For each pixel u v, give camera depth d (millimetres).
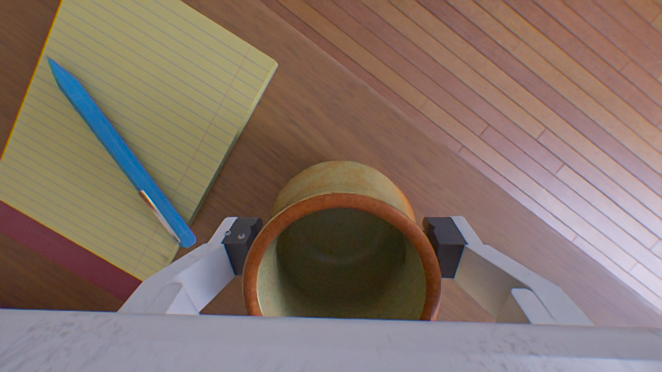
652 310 160
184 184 153
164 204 149
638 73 811
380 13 818
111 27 141
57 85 148
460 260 82
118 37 142
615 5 785
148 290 68
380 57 838
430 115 858
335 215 151
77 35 143
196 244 167
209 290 84
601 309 162
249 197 161
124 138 151
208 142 149
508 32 810
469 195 154
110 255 163
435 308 76
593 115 836
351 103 149
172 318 53
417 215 158
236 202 162
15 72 155
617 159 853
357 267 150
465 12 806
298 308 100
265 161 157
